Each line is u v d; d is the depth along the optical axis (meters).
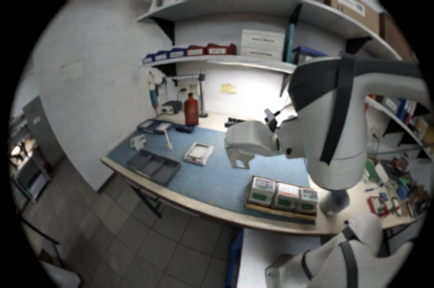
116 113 1.309
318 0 0.164
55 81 0.348
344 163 0.094
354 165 0.088
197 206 0.376
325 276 0.084
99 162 1.164
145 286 0.519
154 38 1.391
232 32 0.566
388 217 0.194
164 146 0.608
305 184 0.441
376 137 0.499
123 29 0.824
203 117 0.873
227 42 0.618
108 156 0.524
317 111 0.100
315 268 0.158
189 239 0.968
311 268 0.165
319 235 0.280
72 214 0.770
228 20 0.516
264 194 0.369
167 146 0.609
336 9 0.150
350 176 0.093
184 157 0.527
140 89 1.599
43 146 0.879
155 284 0.563
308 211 0.322
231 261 0.688
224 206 0.379
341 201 0.316
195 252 0.874
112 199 1.156
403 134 0.333
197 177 0.468
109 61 0.908
